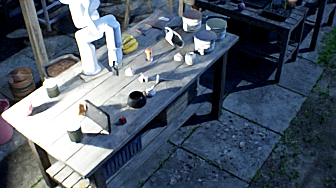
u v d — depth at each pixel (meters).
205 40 2.473
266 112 3.207
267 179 2.662
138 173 2.755
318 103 3.270
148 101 2.200
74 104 2.203
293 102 3.294
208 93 3.065
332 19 4.283
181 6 3.760
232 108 3.264
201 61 2.492
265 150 2.873
